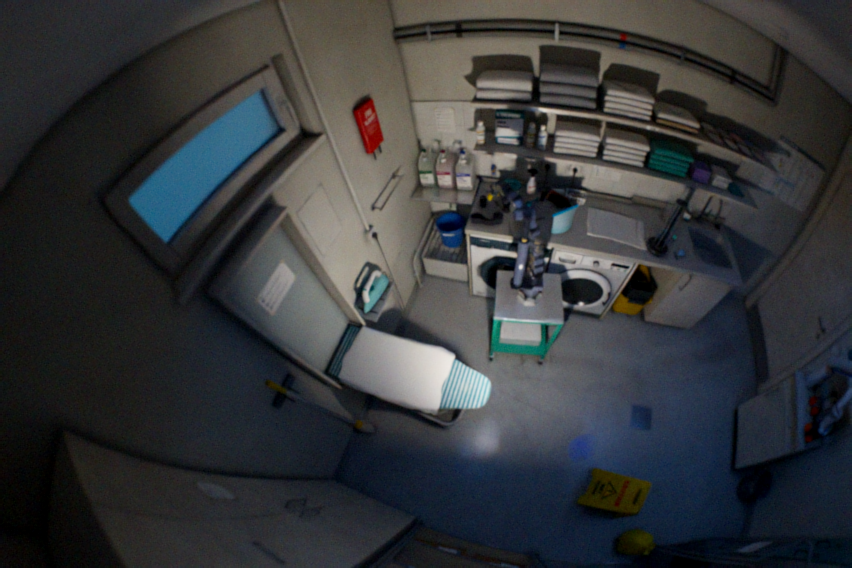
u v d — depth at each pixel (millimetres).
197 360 832
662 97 1262
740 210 1466
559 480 1662
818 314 811
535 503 1599
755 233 1495
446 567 1091
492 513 1616
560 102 1407
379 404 2260
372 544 911
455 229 2859
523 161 2087
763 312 1649
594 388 2013
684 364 1901
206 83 658
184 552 311
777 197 1149
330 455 1796
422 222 2726
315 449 1612
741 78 794
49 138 246
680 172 1395
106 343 508
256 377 1118
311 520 923
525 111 1767
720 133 1097
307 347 1429
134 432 568
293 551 605
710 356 1853
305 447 1509
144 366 632
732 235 1659
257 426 1134
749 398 1467
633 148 1455
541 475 1715
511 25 1296
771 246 1450
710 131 1115
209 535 447
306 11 901
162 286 687
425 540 1494
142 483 445
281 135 1082
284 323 1245
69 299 392
